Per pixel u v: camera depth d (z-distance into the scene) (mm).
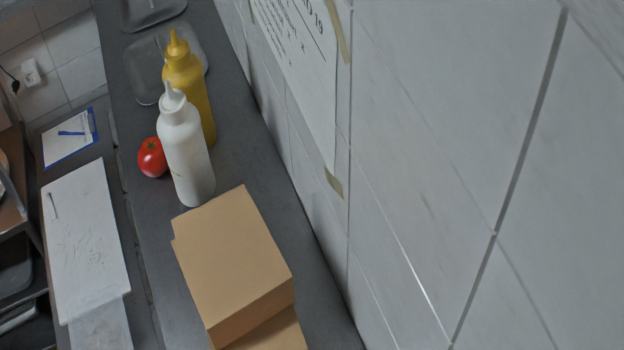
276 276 677
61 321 1420
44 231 1604
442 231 392
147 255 847
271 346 694
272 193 898
